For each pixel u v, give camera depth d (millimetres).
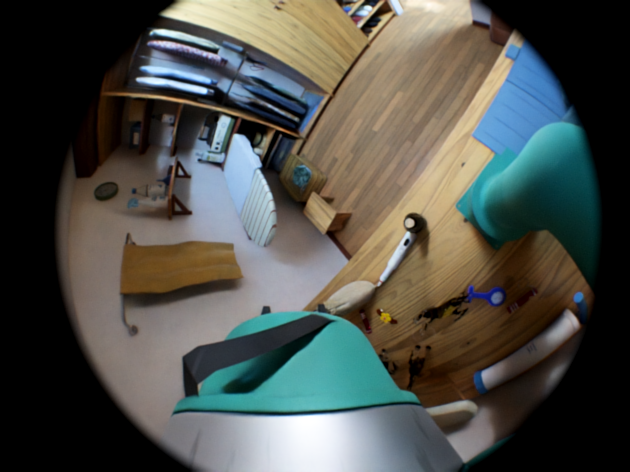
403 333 352
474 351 229
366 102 1248
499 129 181
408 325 345
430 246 313
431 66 795
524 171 60
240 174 983
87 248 239
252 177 850
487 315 223
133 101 464
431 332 305
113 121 427
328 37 856
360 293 359
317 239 1421
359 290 367
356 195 1415
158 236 597
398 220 358
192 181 1044
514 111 145
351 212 1459
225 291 663
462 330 257
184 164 1121
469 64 584
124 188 560
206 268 585
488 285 229
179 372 298
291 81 1496
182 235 707
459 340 258
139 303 352
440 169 286
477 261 247
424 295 322
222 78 1036
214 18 336
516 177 74
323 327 58
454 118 810
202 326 484
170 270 469
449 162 271
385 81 1090
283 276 936
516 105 137
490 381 155
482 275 239
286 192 1785
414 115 1001
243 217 955
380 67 1085
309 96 1562
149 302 388
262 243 797
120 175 570
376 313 403
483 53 457
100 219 352
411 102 992
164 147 1095
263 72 1234
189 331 434
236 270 669
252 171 846
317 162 1689
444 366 271
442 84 791
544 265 143
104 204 400
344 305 329
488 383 156
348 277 458
